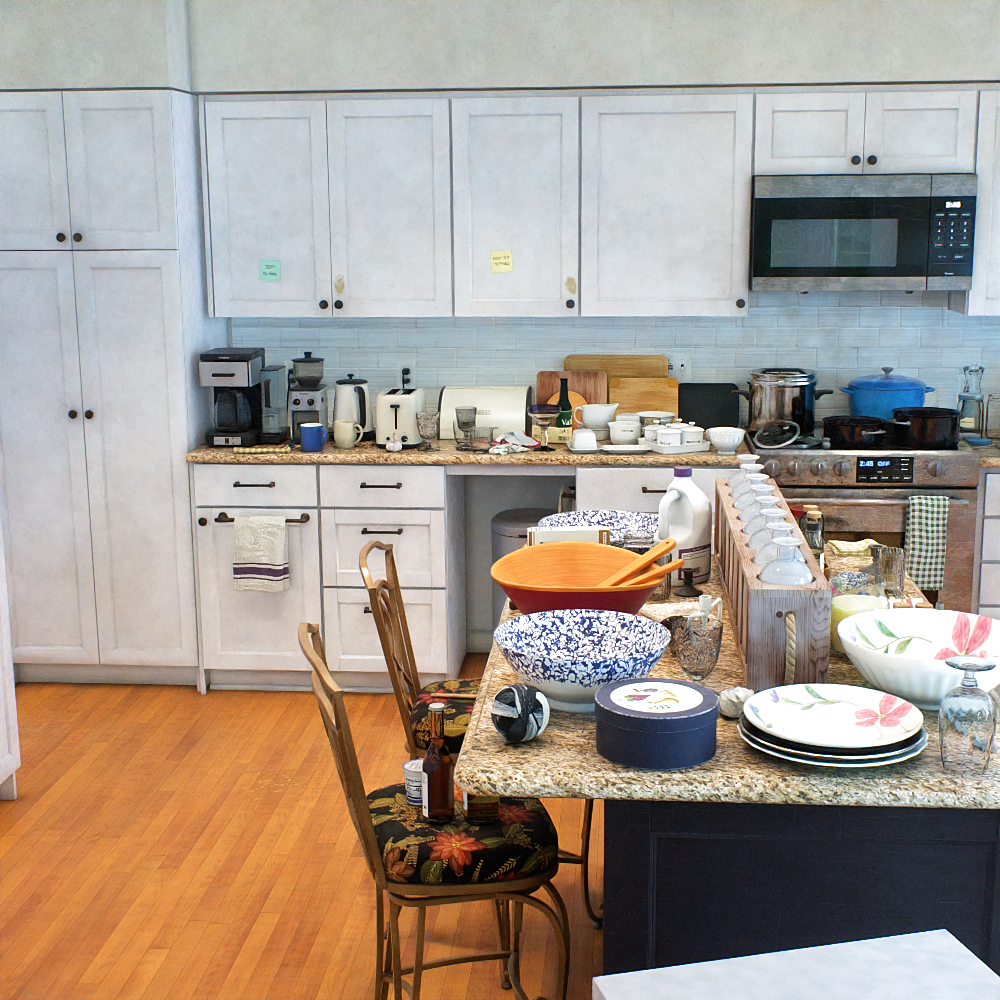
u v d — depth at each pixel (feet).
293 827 14.140
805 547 9.561
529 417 18.302
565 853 11.960
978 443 17.313
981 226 17.016
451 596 17.830
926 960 6.026
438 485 17.143
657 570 9.817
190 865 13.346
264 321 18.997
